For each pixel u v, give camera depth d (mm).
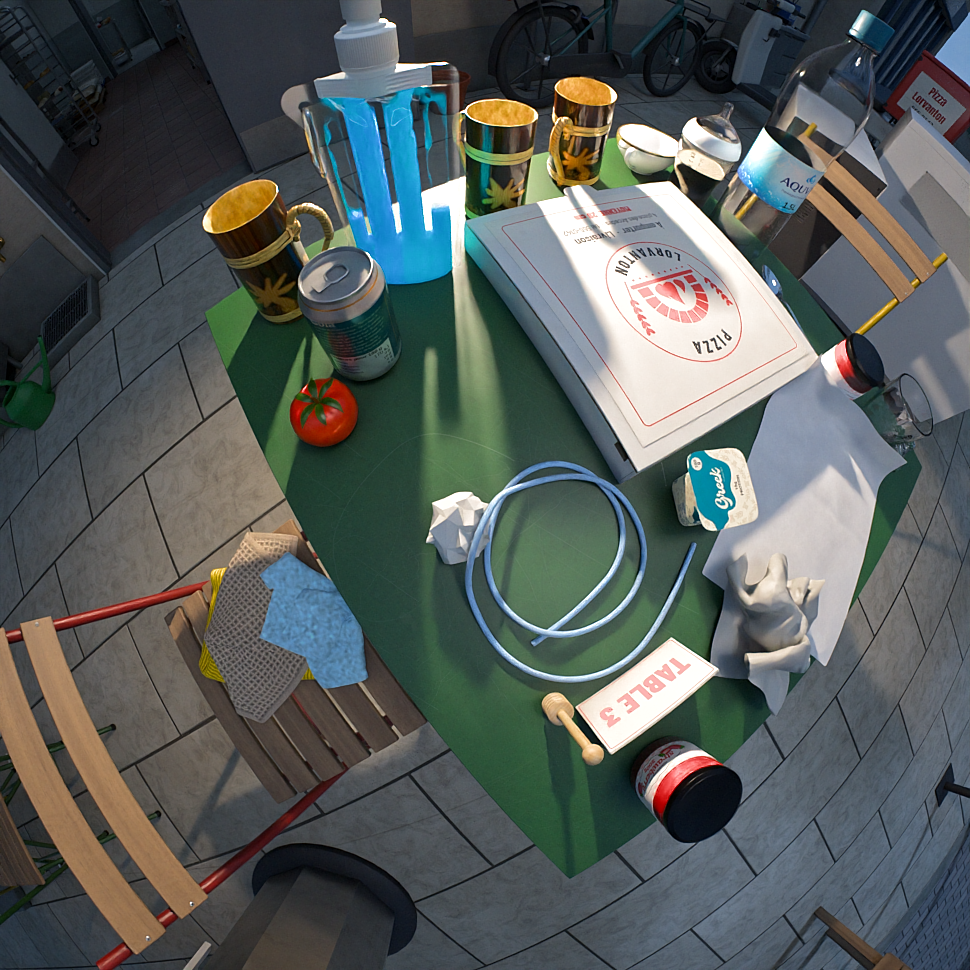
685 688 239
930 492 1080
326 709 496
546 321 315
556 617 299
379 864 792
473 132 276
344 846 804
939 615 947
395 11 872
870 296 922
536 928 732
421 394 340
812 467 332
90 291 1168
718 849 787
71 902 567
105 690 868
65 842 164
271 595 516
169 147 1568
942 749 783
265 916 516
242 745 473
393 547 310
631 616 300
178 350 1153
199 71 2033
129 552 983
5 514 988
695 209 365
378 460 326
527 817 258
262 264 273
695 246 347
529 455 329
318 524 313
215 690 493
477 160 305
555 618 299
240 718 486
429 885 777
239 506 1028
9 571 934
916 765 784
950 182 407
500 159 296
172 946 596
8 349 1060
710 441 336
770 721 892
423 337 354
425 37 1153
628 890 765
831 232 618
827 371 321
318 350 350
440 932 726
